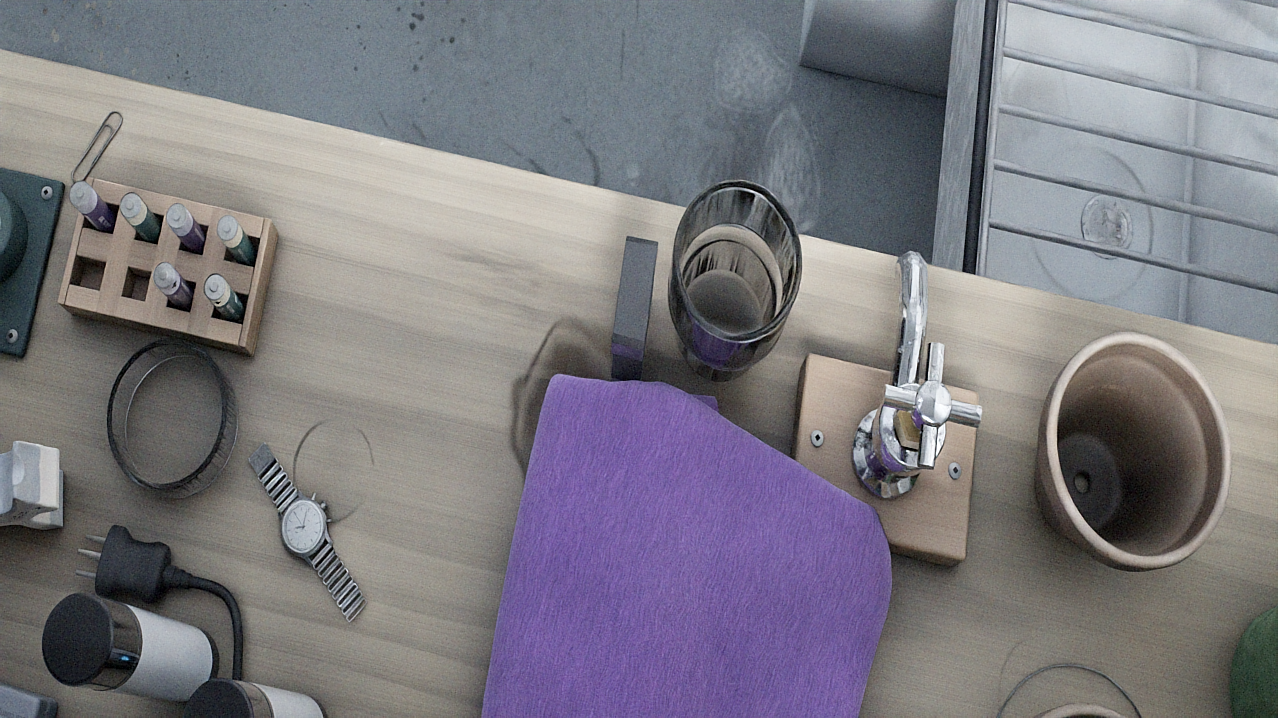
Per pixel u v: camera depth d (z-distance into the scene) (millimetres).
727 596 749
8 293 820
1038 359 834
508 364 825
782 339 833
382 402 817
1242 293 1230
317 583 793
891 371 760
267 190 844
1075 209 1361
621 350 741
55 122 850
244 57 1812
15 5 1819
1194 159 1370
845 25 1710
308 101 1801
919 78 1789
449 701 781
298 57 1814
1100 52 1399
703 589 748
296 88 1804
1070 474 812
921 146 1811
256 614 788
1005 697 790
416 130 1796
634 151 1798
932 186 1799
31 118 850
